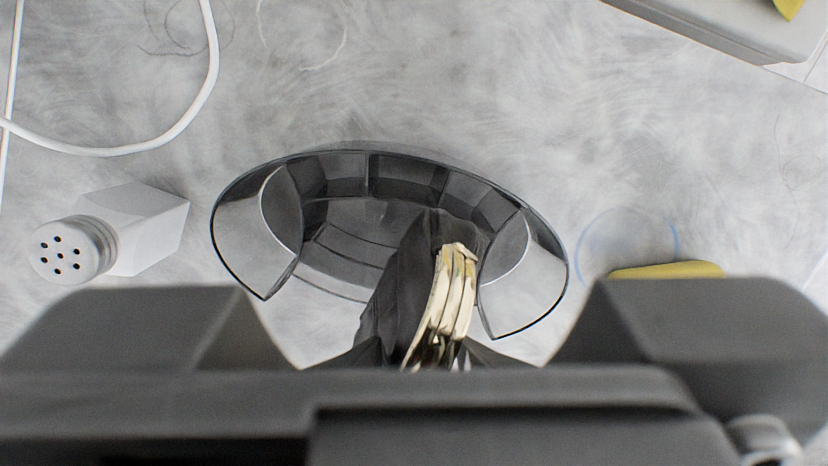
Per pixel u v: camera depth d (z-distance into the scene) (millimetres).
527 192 327
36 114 312
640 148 318
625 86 306
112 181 325
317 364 99
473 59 301
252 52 300
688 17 348
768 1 337
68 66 303
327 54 301
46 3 293
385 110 311
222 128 314
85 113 312
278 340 361
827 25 341
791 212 331
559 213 331
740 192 326
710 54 300
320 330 358
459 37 298
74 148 296
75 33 298
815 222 333
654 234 335
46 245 250
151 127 314
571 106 310
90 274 242
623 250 339
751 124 313
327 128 314
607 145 317
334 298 351
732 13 339
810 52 346
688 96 308
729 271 344
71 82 306
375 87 306
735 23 341
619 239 337
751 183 325
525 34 297
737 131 314
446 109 310
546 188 326
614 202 329
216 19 295
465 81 305
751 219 332
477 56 301
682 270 318
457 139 316
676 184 325
